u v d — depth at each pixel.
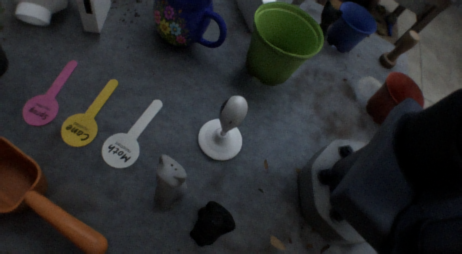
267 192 0.425
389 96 0.475
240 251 0.378
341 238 0.374
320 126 0.501
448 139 0.224
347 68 0.586
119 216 0.360
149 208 0.374
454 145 0.219
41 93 0.403
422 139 0.251
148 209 0.373
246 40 0.547
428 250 0.209
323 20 0.502
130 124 0.418
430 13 1.552
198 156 0.423
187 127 0.439
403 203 0.253
